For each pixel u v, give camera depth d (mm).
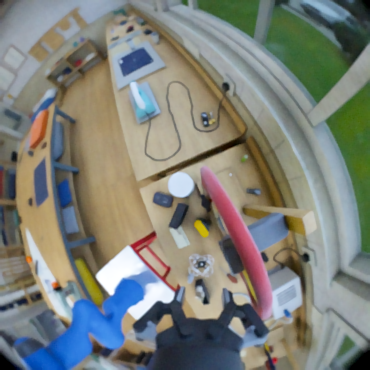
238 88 504
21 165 1507
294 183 415
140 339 78
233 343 62
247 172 648
